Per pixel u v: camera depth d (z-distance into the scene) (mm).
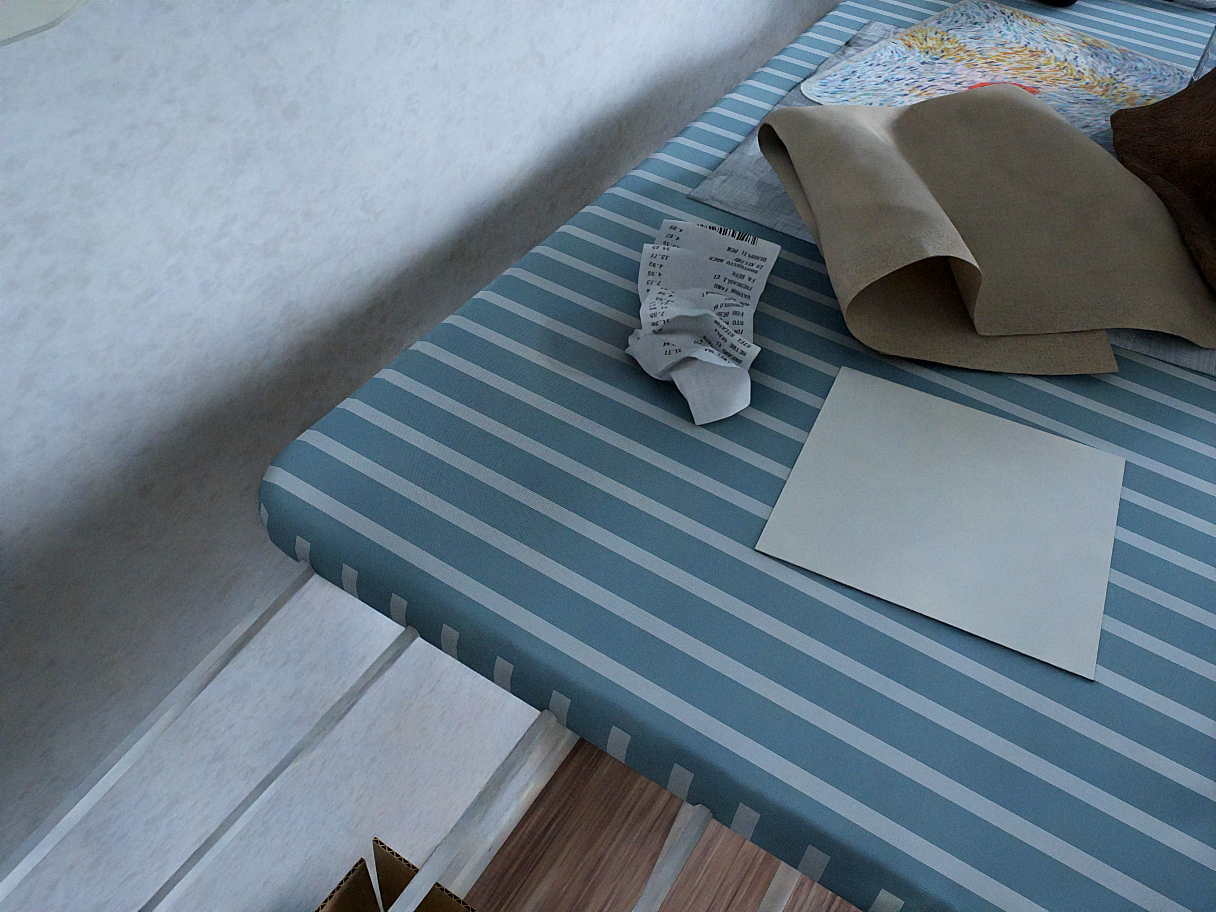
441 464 370
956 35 658
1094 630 331
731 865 1128
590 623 324
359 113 443
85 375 376
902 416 399
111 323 377
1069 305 442
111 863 522
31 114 316
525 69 538
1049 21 681
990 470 380
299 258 449
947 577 343
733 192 511
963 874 272
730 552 347
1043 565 349
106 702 465
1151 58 646
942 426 396
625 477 370
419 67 464
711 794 291
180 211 382
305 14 393
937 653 322
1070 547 355
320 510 352
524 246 618
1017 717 307
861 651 321
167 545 455
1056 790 291
